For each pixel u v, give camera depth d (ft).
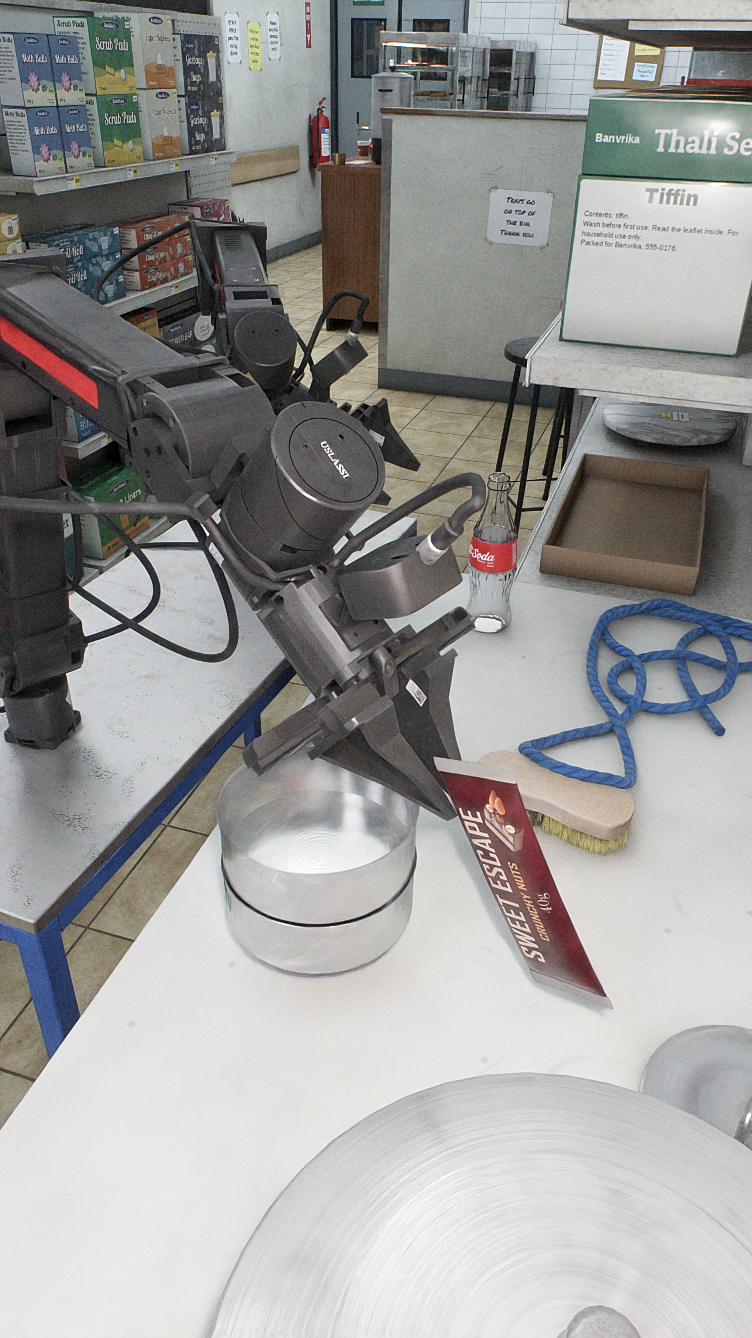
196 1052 1.956
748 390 3.234
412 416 14.623
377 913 1.879
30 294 1.978
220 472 1.633
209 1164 1.759
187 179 10.312
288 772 2.128
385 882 1.856
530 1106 1.273
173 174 10.074
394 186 14.208
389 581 1.430
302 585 1.645
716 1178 1.191
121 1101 1.861
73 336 1.847
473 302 14.711
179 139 9.112
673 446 5.581
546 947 1.717
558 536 4.442
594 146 3.235
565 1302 1.042
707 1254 1.097
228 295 3.326
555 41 24.946
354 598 1.504
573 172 13.384
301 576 1.681
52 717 2.966
